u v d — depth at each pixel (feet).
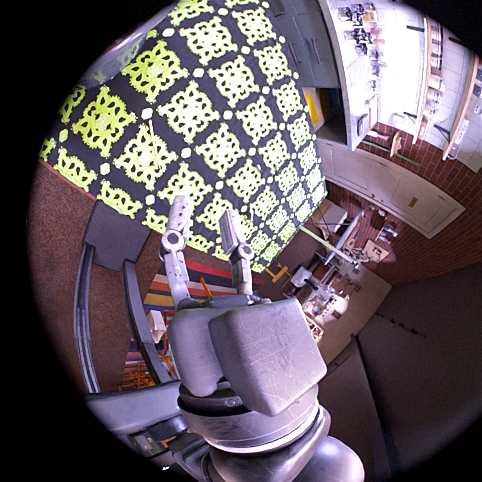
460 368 1.506
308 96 2.740
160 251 0.214
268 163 2.182
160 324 4.102
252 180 2.158
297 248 11.694
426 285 7.954
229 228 0.346
